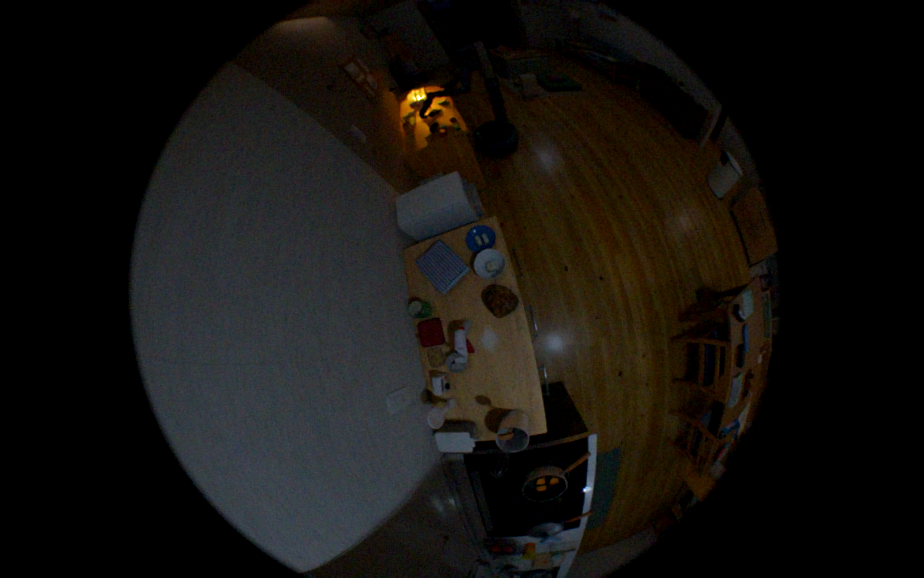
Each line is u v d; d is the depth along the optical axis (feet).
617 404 3.643
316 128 1.517
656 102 3.055
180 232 0.302
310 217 1.475
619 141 4.405
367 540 0.602
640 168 4.090
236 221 0.759
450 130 3.758
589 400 3.971
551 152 5.271
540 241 5.062
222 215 0.636
